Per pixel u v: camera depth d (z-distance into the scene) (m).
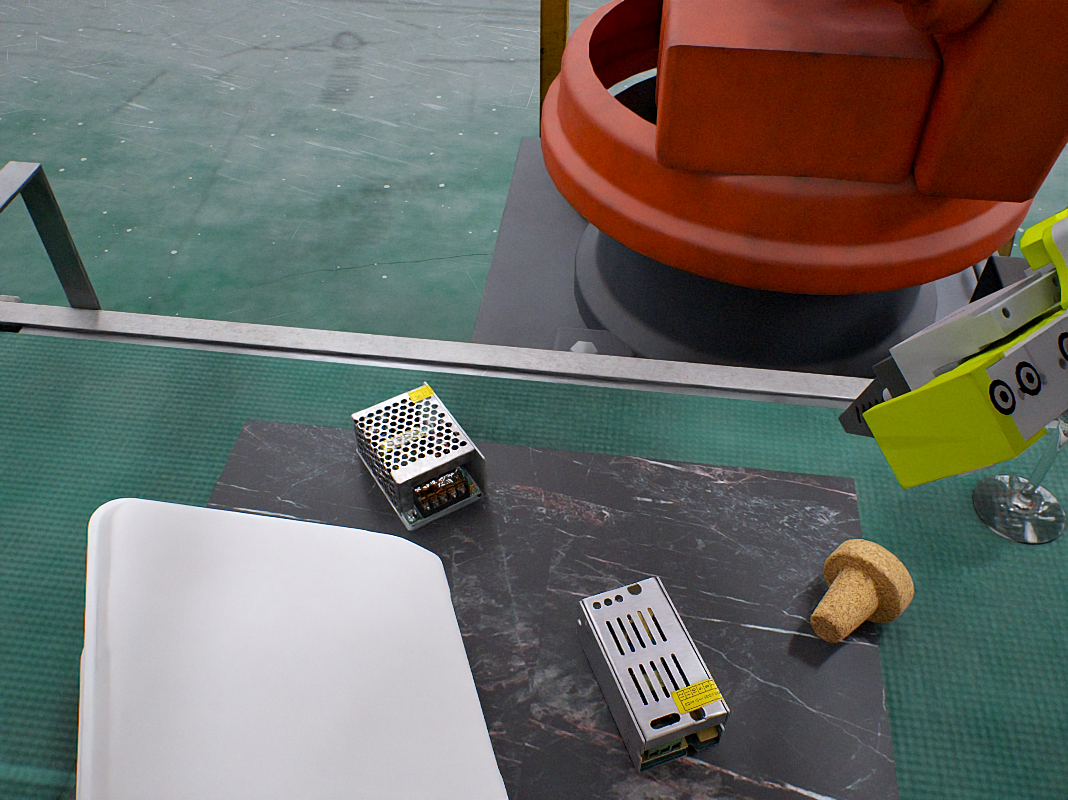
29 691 0.536
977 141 0.697
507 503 0.631
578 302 1.077
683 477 0.648
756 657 0.553
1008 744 0.518
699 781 0.502
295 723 0.402
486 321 1.067
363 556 0.494
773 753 0.513
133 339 0.756
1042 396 0.219
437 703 0.450
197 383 0.711
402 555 0.510
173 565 0.427
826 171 0.761
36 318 0.768
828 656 0.554
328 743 0.403
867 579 0.544
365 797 0.394
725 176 0.775
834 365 0.958
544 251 1.160
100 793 0.348
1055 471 0.655
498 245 1.168
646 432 0.678
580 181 0.868
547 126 0.935
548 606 0.576
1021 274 0.890
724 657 0.553
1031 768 0.509
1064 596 0.584
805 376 0.725
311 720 0.407
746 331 0.931
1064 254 0.250
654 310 0.973
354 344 0.748
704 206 0.796
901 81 0.710
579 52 0.917
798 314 0.910
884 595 0.544
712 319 0.935
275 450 0.663
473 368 0.735
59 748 0.513
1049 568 0.599
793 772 0.505
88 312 0.773
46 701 0.532
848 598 0.537
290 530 0.480
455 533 0.614
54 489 0.639
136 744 0.359
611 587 0.586
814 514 0.626
